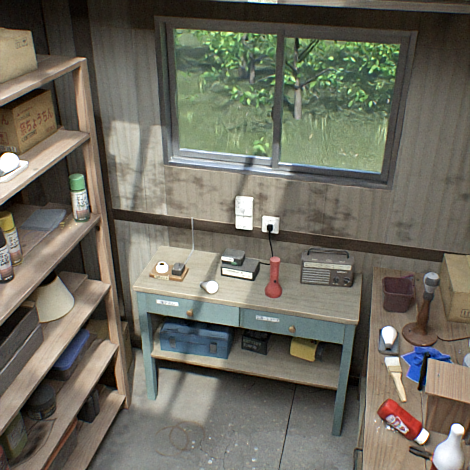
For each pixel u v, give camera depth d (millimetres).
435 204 2495
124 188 2832
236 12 2276
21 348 2042
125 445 2773
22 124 1947
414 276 2638
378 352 2181
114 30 2431
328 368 2793
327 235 2700
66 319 2323
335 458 2727
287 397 3061
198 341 2809
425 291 2145
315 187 2587
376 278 2616
